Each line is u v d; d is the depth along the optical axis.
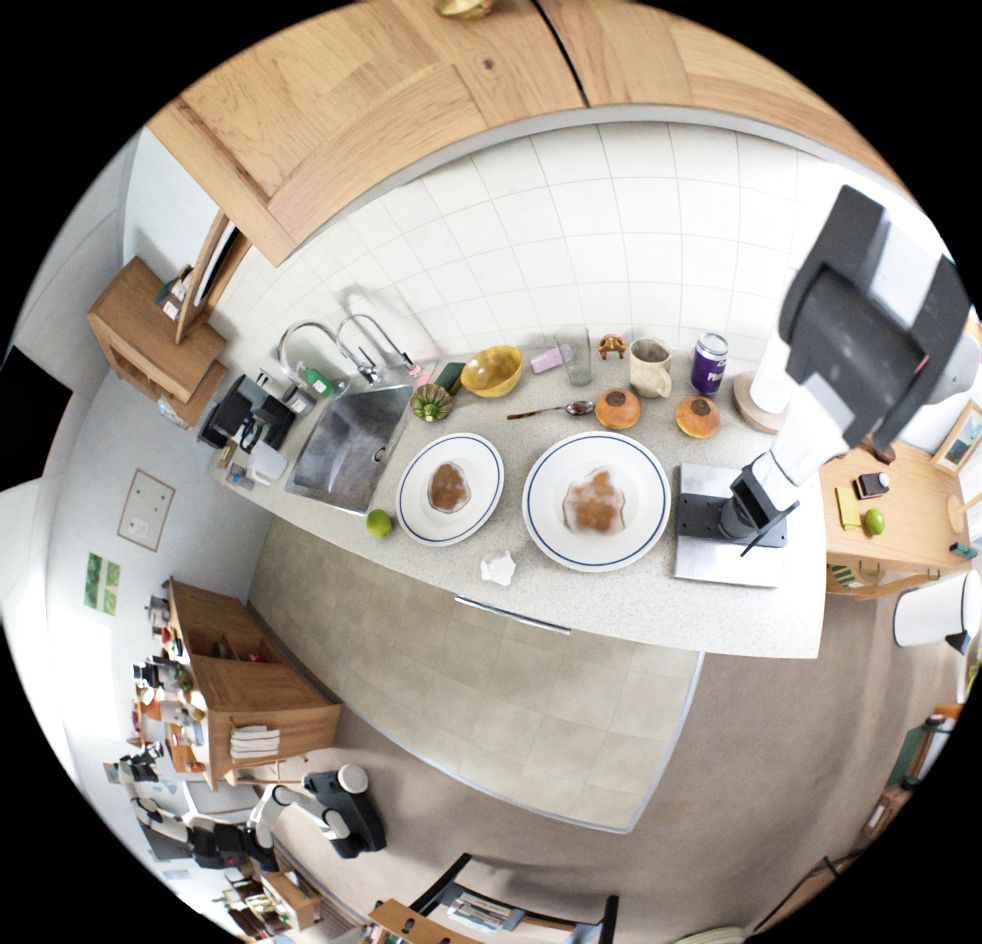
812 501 0.309
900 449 0.257
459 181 0.312
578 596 0.422
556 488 0.503
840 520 0.345
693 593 0.356
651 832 0.585
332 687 1.483
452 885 0.525
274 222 0.163
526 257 0.452
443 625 1.420
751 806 0.429
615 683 1.026
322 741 1.215
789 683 0.668
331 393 1.028
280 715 0.992
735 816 0.440
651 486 0.432
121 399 0.859
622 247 0.369
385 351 0.841
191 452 1.621
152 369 0.592
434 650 1.378
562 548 0.447
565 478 0.505
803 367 0.090
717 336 0.374
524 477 0.542
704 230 0.266
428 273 0.534
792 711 0.594
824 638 0.655
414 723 1.230
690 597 0.356
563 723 1.022
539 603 0.440
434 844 0.825
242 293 0.598
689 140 0.129
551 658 1.174
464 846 0.792
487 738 1.092
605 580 0.417
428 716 1.228
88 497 0.647
